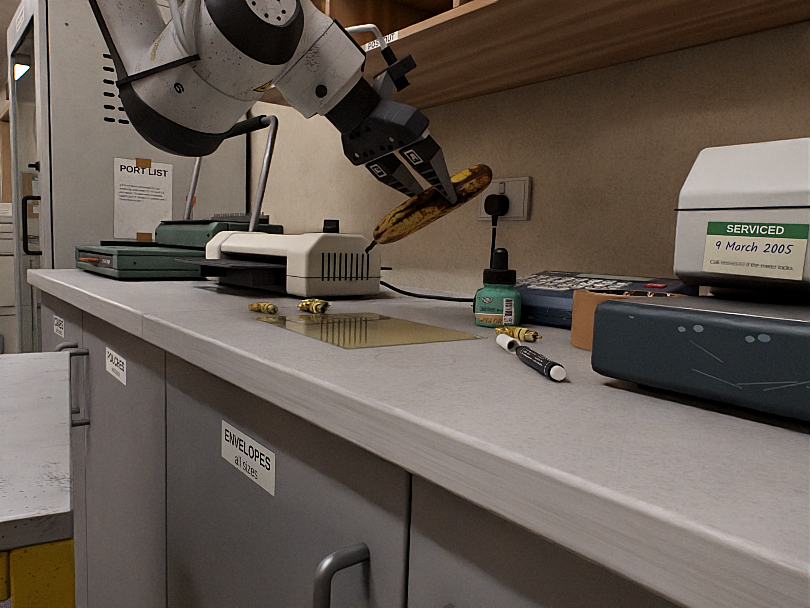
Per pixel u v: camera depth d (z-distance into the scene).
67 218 1.569
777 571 0.182
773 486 0.236
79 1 1.537
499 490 0.269
